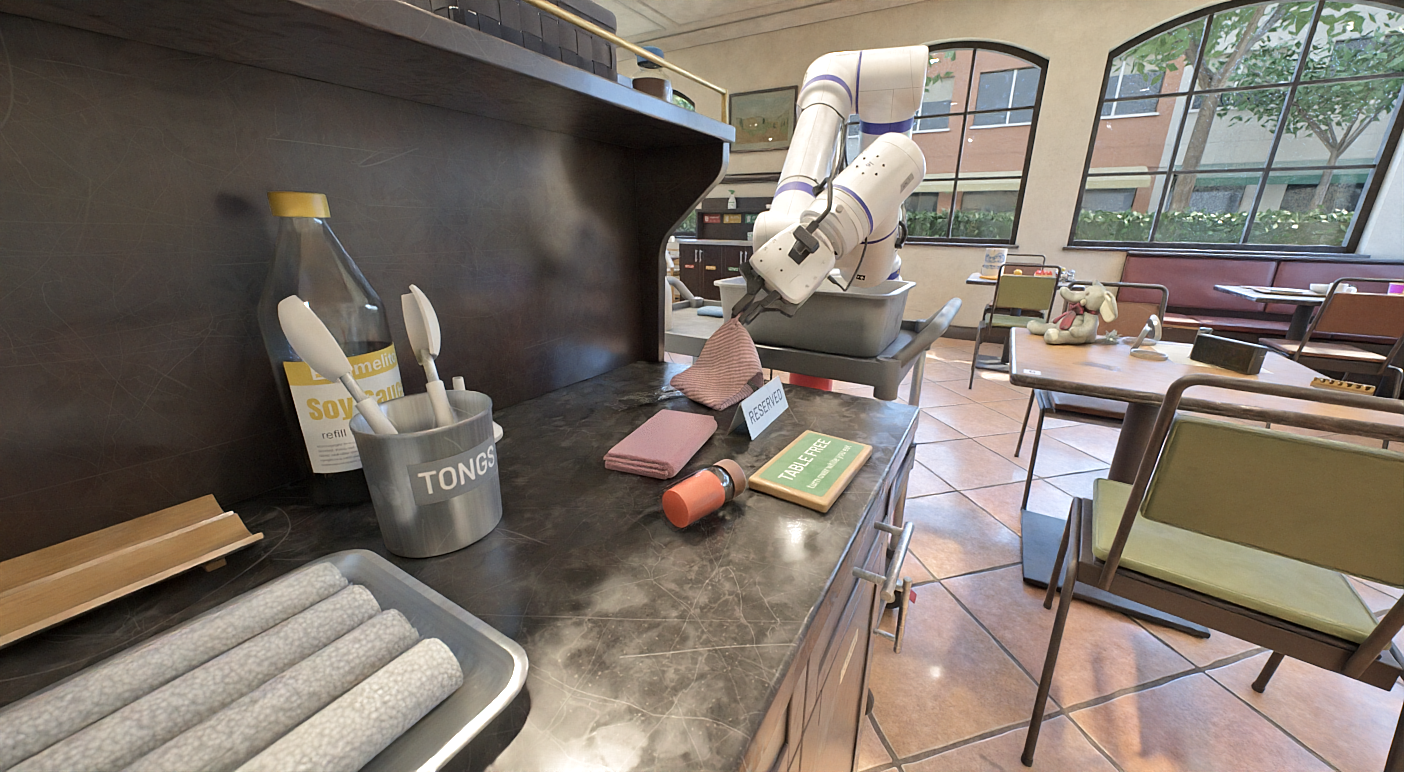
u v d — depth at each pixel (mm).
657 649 275
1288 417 1022
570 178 662
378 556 324
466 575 330
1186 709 1132
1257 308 3731
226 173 375
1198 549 969
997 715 1112
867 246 790
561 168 647
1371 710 1136
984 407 3042
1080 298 1592
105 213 328
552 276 662
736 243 5285
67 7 276
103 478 345
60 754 185
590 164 689
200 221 367
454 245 538
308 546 357
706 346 703
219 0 265
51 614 285
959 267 4763
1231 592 863
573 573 333
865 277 865
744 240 5805
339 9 284
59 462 327
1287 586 870
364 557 323
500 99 468
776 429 575
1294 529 739
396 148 473
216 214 374
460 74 391
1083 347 1561
